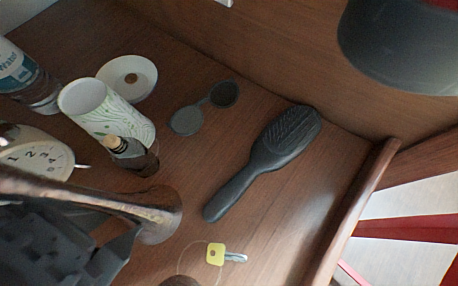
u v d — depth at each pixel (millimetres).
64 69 418
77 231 158
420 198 1078
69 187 144
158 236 268
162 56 417
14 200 118
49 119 375
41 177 127
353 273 865
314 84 298
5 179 107
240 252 270
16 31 464
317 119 313
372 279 965
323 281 225
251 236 276
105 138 235
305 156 313
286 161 296
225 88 345
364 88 258
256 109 353
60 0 497
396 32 111
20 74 310
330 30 231
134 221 225
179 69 401
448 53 106
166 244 281
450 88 121
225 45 354
